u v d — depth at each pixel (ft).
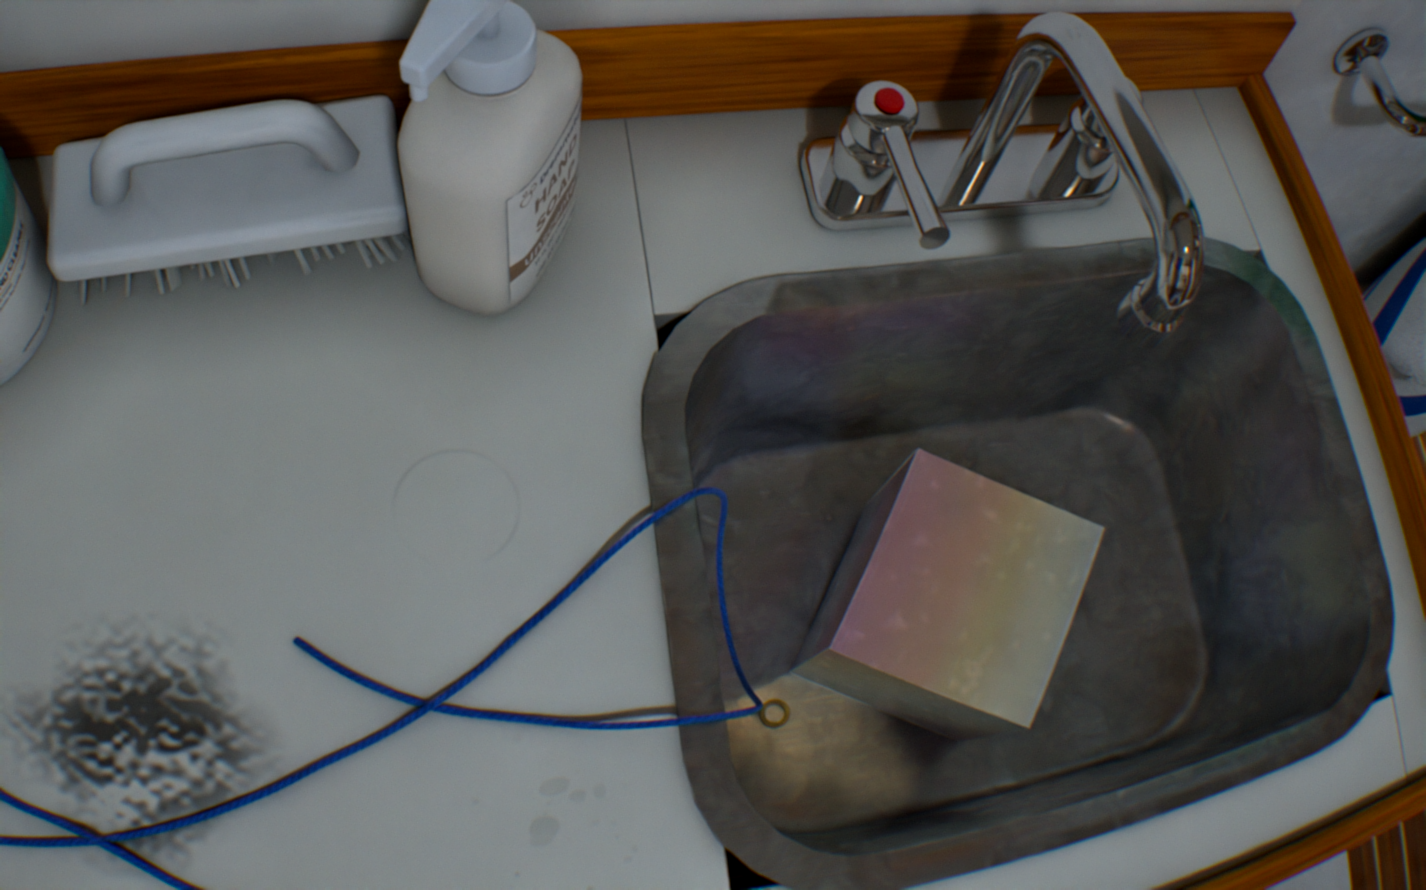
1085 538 1.551
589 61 1.722
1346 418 1.535
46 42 1.599
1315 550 1.489
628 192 1.772
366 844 1.211
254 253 1.581
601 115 1.834
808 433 1.982
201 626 1.367
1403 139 2.250
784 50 1.739
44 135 1.737
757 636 1.817
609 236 1.727
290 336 1.619
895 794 1.645
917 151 1.779
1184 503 1.879
